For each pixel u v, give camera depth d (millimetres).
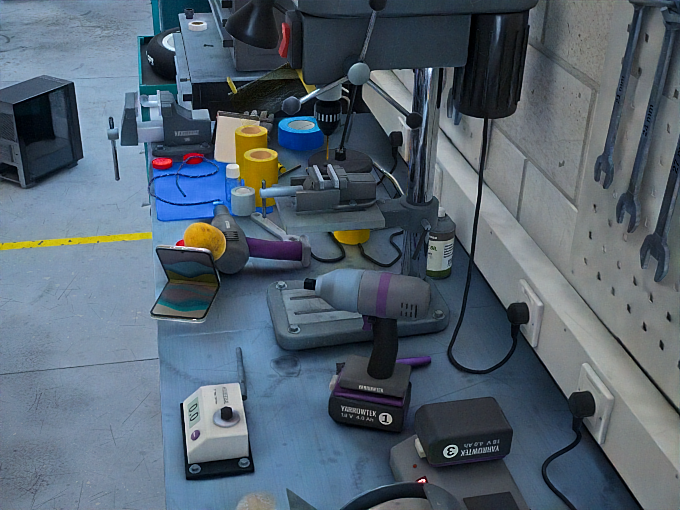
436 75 1434
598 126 1274
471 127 1790
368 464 1310
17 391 2848
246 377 1486
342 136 2214
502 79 1428
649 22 1123
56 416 2746
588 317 1356
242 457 1305
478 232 1679
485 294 1738
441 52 1393
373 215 1487
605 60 1239
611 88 1229
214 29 3040
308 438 1357
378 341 1322
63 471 2537
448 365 1530
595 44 1305
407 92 2258
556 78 1440
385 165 2281
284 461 1311
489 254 1631
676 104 1079
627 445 1182
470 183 1778
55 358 3008
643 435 1138
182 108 2342
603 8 1274
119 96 5327
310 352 1554
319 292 1302
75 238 3755
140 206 4037
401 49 1377
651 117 1108
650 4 1036
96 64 5864
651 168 1146
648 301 1179
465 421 1215
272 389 1460
